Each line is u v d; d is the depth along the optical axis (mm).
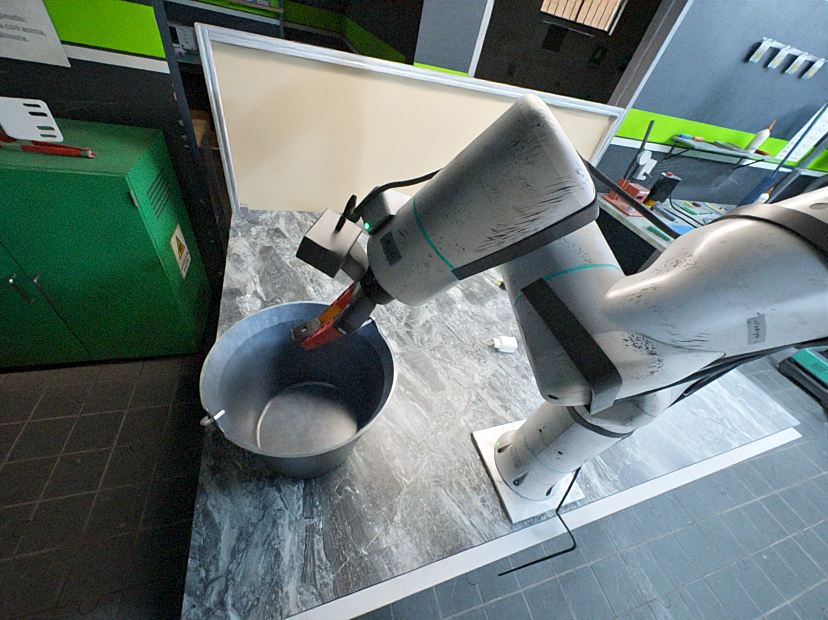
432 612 1115
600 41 4369
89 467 1225
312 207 1379
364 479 661
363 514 616
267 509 592
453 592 1165
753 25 1597
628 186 1990
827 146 2284
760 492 1708
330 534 584
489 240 258
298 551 558
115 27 1067
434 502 655
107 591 1005
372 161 1315
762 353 257
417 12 1284
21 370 1432
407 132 1274
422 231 274
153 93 1208
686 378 274
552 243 279
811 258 199
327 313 462
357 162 1300
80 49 1082
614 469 786
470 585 1189
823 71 1890
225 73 991
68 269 1145
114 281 1221
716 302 214
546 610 1179
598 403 260
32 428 1281
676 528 1486
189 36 2734
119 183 999
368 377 691
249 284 1002
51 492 1150
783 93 1928
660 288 229
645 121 1824
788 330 212
